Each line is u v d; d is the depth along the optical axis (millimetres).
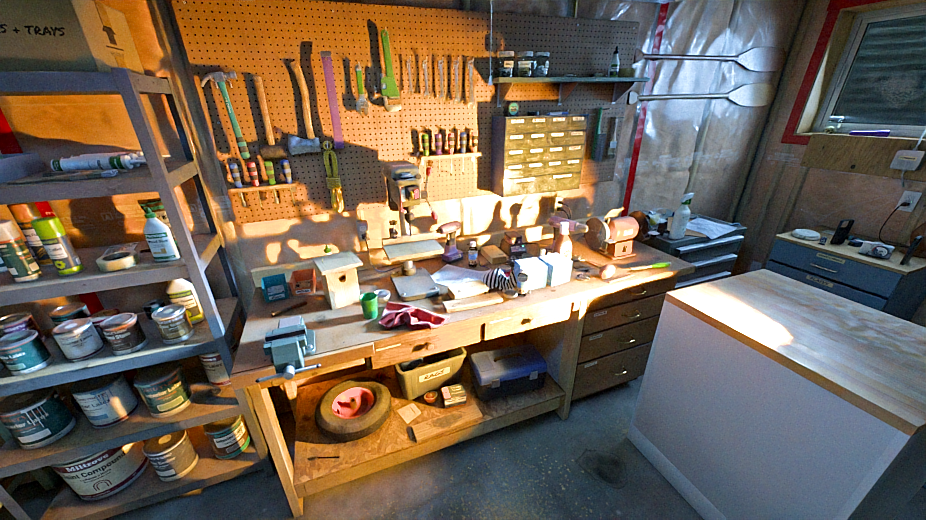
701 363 1455
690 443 1569
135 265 1282
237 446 1758
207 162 1522
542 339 2239
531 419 2076
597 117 2075
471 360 1994
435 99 1713
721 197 2830
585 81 1797
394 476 1777
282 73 1459
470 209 2085
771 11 2274
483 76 1751
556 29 1787
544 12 1788
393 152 1741
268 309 1554
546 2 1771
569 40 1833
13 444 1415
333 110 1510
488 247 2058
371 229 1917
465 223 2088
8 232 1121
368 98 1608
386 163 1584
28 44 966
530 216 2235
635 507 1618
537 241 2233
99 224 1475
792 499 1216
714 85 2354
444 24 1599
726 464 1424
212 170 1540
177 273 1276
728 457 1411
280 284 1725
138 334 1373
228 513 1632
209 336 1448
